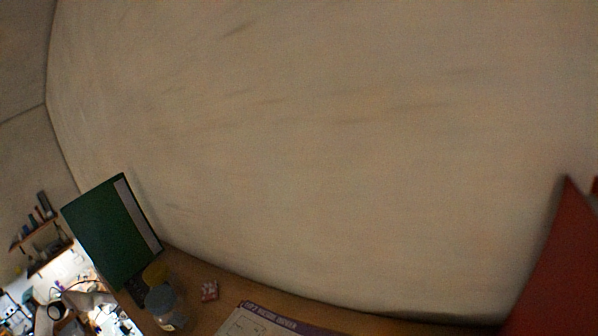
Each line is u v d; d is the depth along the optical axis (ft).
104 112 1.595
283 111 0.752
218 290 1.384
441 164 0.578
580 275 0.218
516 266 0.554
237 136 0.903
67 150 4.235
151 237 1.825
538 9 0.282
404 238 0.739
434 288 0.766
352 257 0.897
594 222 0.207
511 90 0.405
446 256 0.684
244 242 1.247
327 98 0.660
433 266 0.727
